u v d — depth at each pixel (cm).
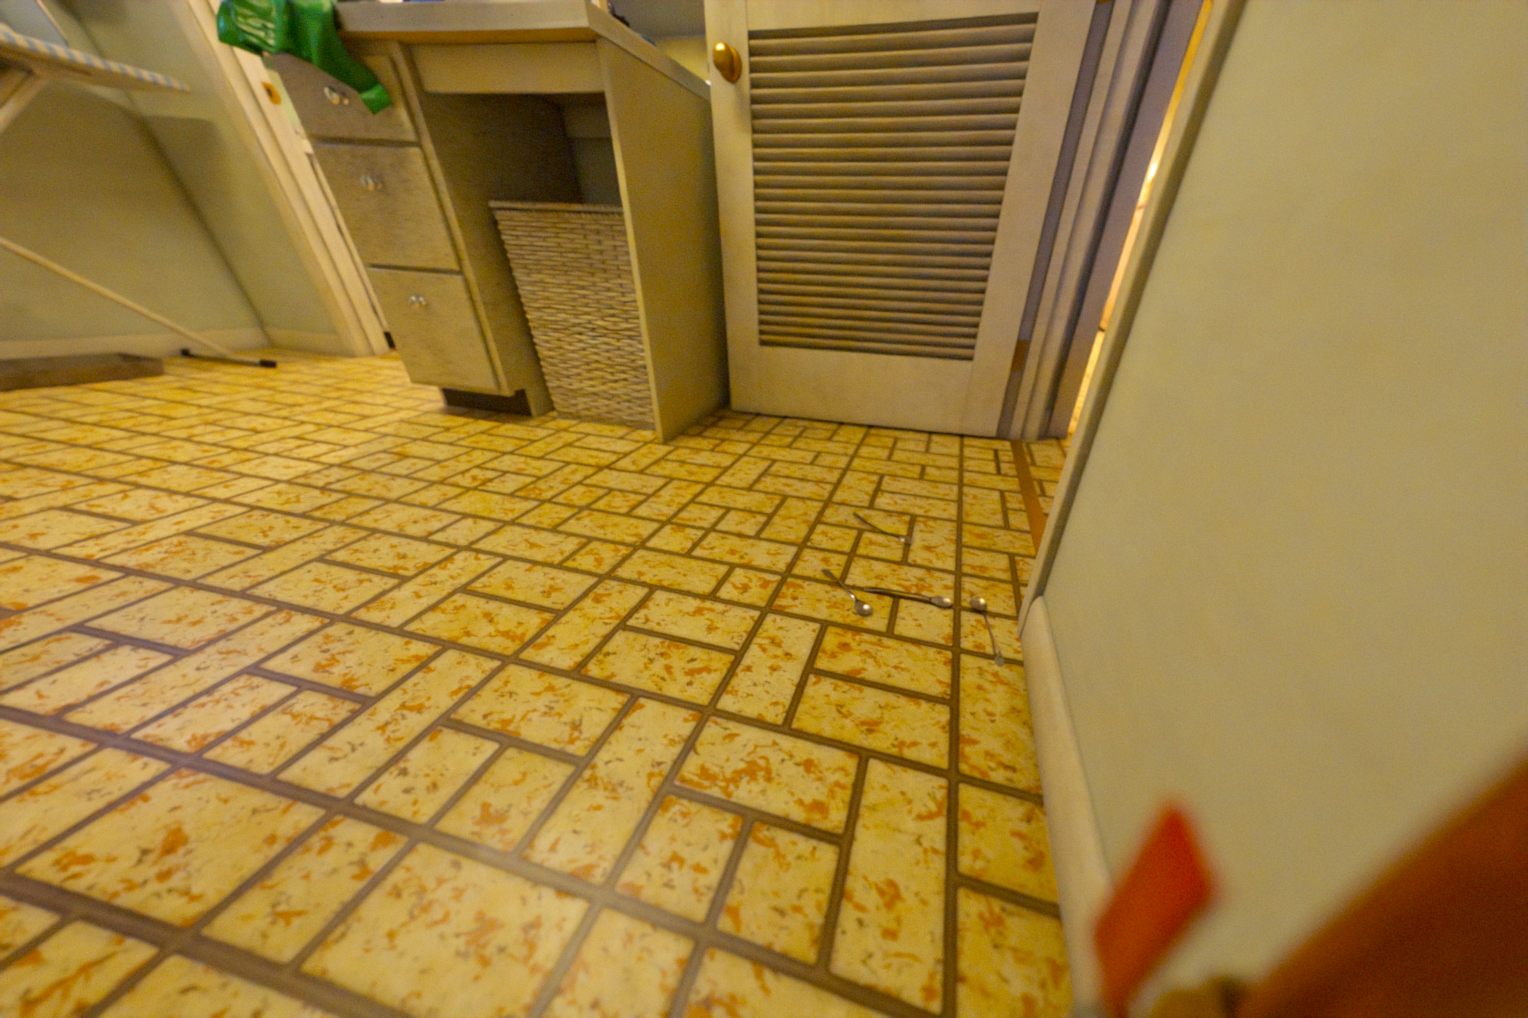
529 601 78.3
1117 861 37.4
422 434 142.5
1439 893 9.3
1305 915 21.4
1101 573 48.8
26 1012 38.8
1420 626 18.4
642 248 119.9
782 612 77.6
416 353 148.5
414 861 45.9
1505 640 16.0
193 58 179.6
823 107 124.4
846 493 116.8
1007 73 114.4
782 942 41.0
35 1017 38.5
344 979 39.1
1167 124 399.8
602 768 53.8
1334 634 21.7
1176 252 43.9
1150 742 35.0
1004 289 133.3
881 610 78.8
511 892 43.8
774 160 133.5
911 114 122.2
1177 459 37.4
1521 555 16.0
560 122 152.8
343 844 47.1
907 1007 37.9
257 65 185.3
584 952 40.3
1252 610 26.8
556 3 95.6
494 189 135.2
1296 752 22.7
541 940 40.9
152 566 84.3
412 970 39.4
